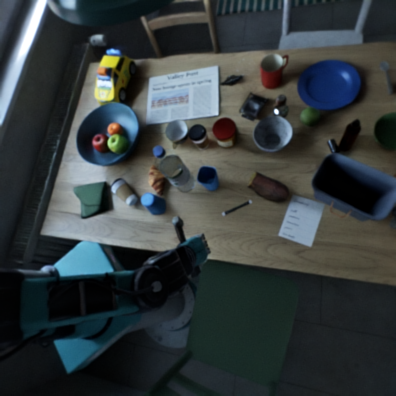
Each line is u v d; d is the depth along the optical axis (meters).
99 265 0.908
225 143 1.037
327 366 1.426
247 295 1.194
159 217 1.082
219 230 1.007
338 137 0.991
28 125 1.308
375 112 0.982
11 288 0.362
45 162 1.313
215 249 0.992
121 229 1.109
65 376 1.644
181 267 0.558
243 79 1.158
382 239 0.868
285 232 0.947
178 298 1.474
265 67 1.098
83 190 1.143
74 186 1.227
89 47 1.472
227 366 1.139
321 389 1.406
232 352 1.148
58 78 1.455
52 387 1.485
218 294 1.226
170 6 2.424
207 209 1.041
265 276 1.197
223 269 1.250
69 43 1.508
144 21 1.470
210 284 1.246
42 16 1.293
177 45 2.280
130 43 2.069
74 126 1.325
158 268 0.507
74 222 1.175
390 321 1.411
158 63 1.301
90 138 1.240
